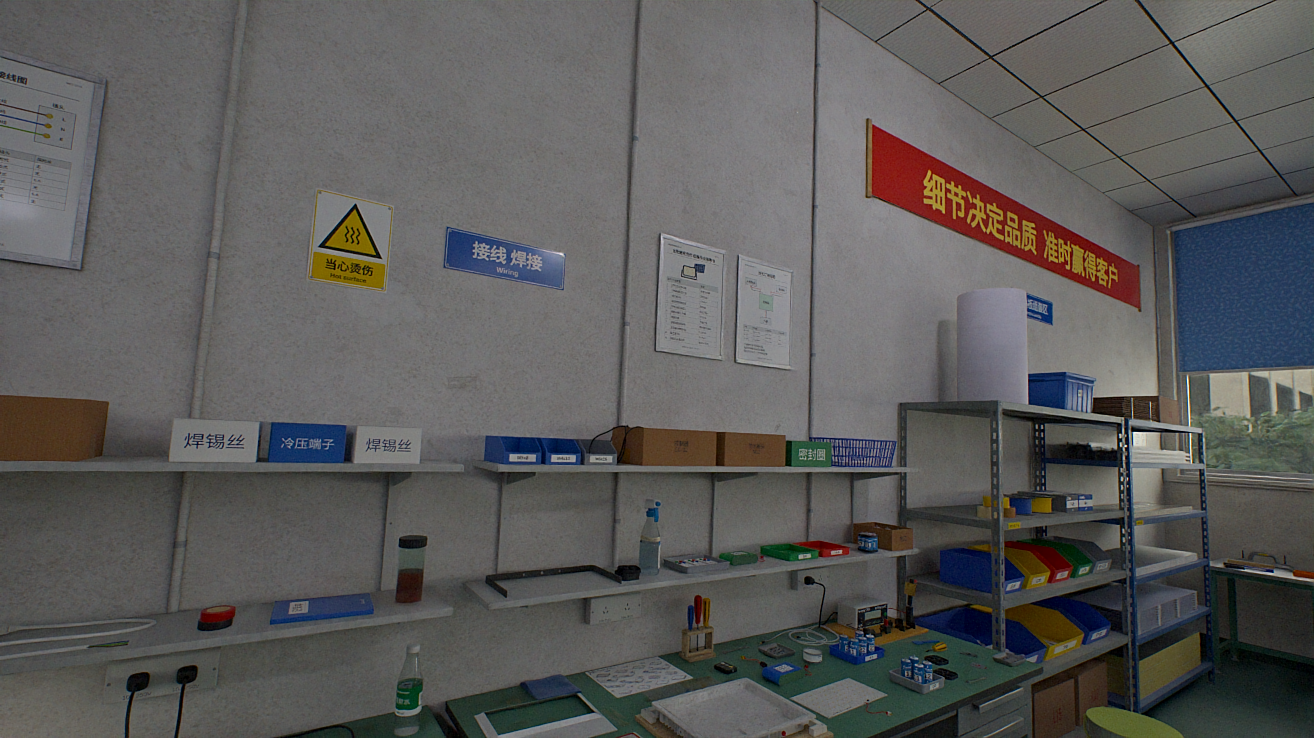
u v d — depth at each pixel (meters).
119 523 1.317
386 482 1.631
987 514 2.678
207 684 1.361
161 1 1.409
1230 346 4.819
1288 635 4.449
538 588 1.675
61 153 1.292
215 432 1.240
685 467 1.889
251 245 1.484
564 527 1.925
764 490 2.441
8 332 1.236
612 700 1.730
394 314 1.666
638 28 2.191
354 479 1.587
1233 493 4.768
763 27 2.587
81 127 1.312
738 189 2.449
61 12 1.309
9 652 1.082
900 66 3.178
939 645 2.263
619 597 1.986
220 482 1.423
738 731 1.550
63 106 1.297
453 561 1.721
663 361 2.186
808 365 2.635
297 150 1.553
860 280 2.881
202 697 1.383
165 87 1.405
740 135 2.473
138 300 1.356
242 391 1.458
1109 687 3.522
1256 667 4.430
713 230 2.359
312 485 1.531
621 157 2.129
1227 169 4.230
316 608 1.374
